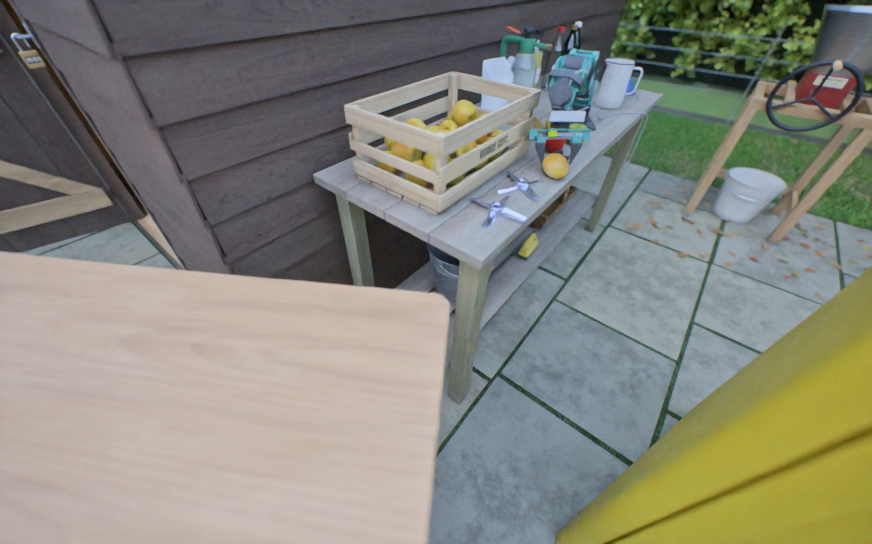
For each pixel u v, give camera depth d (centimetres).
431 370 57.2
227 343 60.9
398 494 44.2
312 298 68.9
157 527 41.3
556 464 115.7
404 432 49.9
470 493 109.2
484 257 73.2
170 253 194.8
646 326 159.6
